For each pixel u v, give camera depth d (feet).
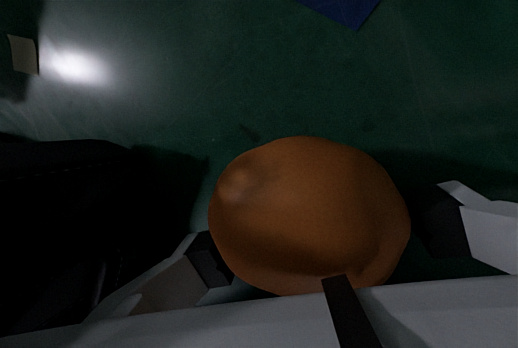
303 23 0.321
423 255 0.341
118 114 0.446
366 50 0.307
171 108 0.410
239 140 0.385
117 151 0.382
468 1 0.271
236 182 0.230
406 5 0.286
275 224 0.211
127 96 0.431
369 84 0.314
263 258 0.219
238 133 0.383
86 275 0.342
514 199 0.297
